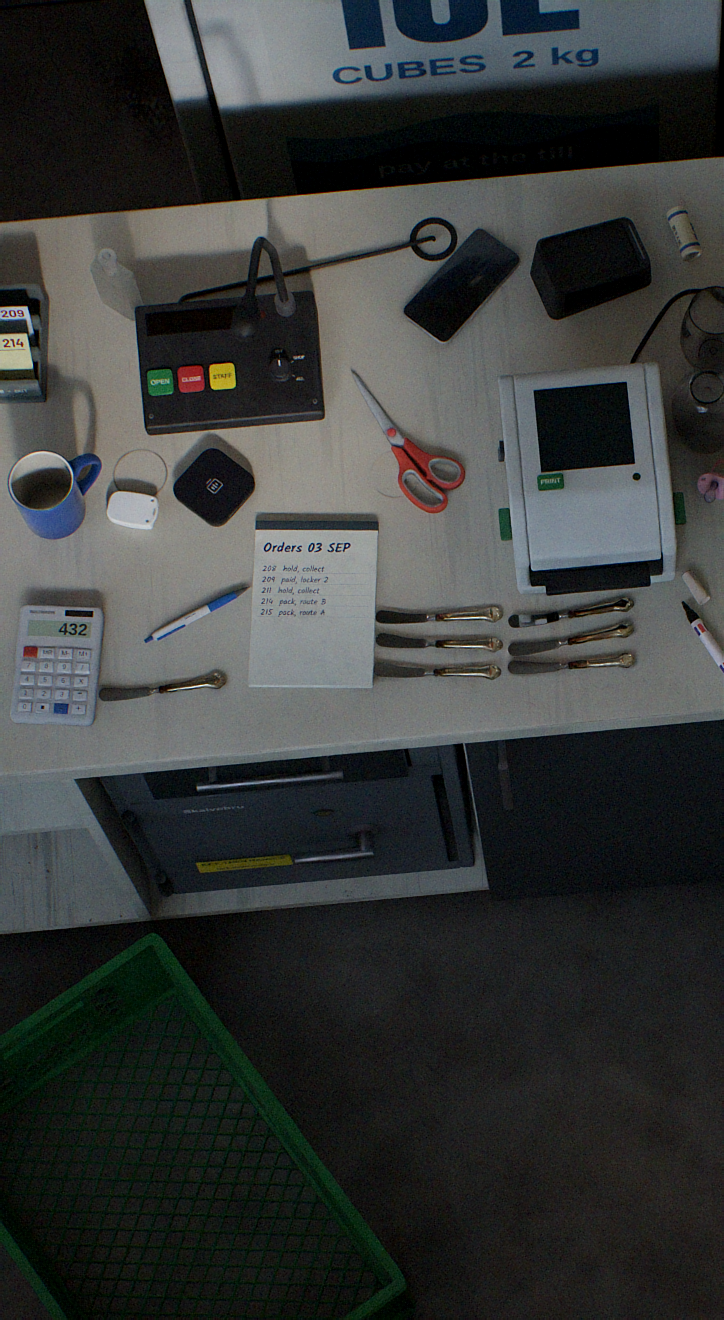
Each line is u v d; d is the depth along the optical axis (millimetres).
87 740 3782
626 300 3935
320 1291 4500
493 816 4166
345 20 3984
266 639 3806
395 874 4560
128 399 3911
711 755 4002
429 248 3962
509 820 4189
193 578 3840
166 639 3818
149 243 3973
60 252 3972
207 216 3982
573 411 3728
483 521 3853
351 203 3983
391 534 3851
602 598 3820
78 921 4551
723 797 4176
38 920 4553
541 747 3911
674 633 3805
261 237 3622
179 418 3878
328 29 4001
